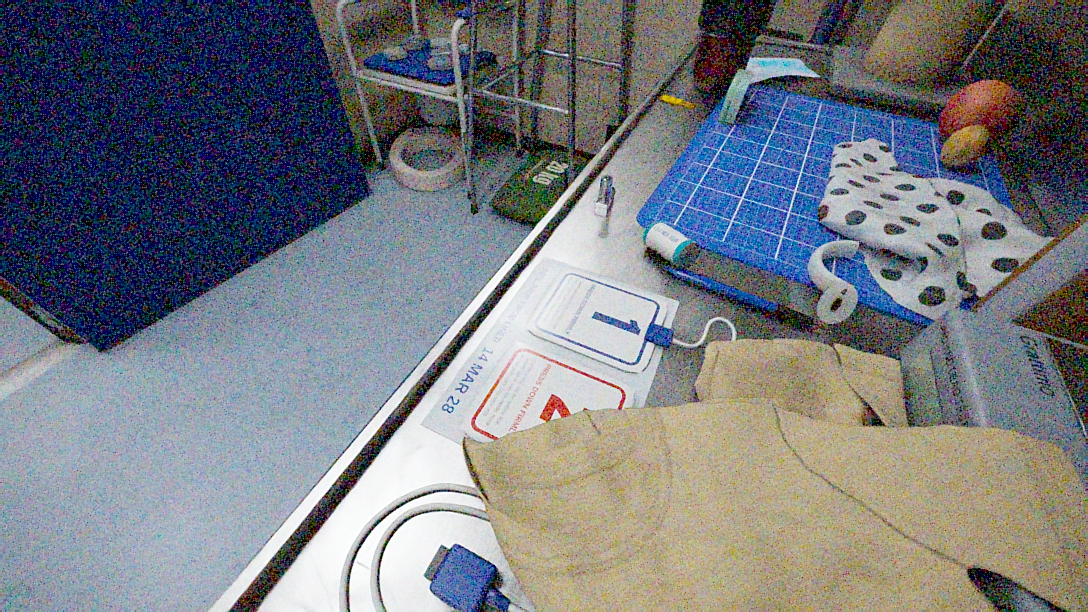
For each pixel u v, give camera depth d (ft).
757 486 0.757
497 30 5.972
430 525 0.752
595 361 1.002
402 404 0.875
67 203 3.411
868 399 0.860
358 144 6.335
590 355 1.005
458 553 0.686
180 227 4.166
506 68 5.077
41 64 3.000
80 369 3.939
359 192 5.840
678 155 1.722
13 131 3.019
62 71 3.096
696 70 2.113
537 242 1.271
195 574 2.870
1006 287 1.057
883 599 0.619
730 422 0.824
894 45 2.153
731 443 0.804
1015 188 1.625
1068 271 0.908
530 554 0.662
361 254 5.170
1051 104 1.665
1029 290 0.983
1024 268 1.025
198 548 2.976
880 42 2.222
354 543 0.717
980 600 0.547
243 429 3.587
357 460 0.794
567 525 0.724
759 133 1.869
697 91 2.206
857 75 2.261
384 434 0.849
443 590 0.651
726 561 0.653
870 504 0.692
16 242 3.261
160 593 2.792
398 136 6.997
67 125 3.231
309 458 3.436
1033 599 0.539
